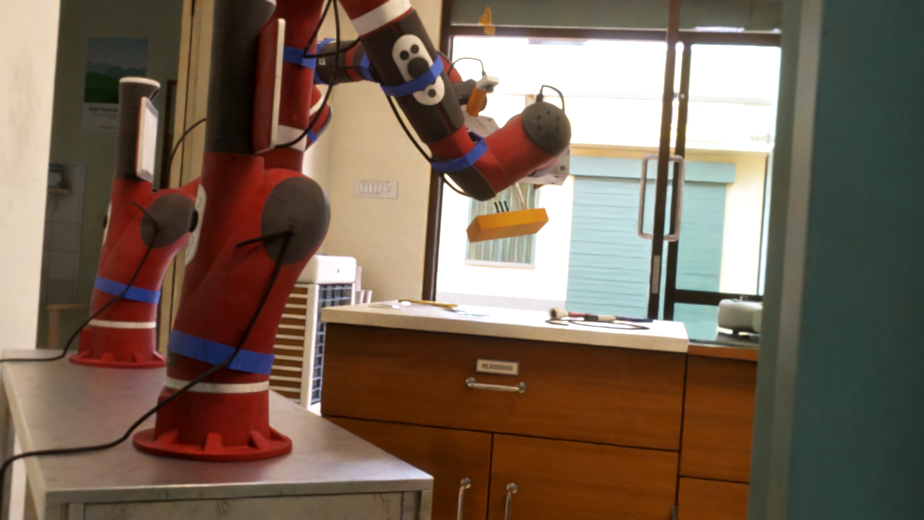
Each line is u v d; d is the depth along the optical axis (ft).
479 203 50.725
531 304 50.019
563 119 5.171
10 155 8.682
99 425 4.844
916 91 1.175
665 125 12.586
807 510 1.191
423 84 4.903
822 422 1.189
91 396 5.684
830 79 1.193
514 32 16.337
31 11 8.826
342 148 16.733
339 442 4.843
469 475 6.011
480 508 5.995
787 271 1.348
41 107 9.060
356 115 16.694
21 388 5.792
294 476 4.058
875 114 1.183
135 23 17.481
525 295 50.215
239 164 4.443
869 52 1.185
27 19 8.780
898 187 1.177
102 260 7.164
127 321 7.080
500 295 50.456
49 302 17.693
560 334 5.871
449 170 5.118
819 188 1.194
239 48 4.436
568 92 49.684
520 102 50.399
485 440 5.995
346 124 16.725
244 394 4.403
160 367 7.161
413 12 4.886
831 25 1.194
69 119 17.698
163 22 17.381
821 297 1.192
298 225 4.403
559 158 5.337
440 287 51.049
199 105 12.678
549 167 5.501
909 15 1.177
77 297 17.620
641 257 49.017
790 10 1.615
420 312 6.411
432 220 16.554
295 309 12.981
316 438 4.904
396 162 16.552
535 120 5.153
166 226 7.102
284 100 5.109
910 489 1.170
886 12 1.182
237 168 4.440
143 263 7.027
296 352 12.970
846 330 1.186
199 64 12.686
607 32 16.051
